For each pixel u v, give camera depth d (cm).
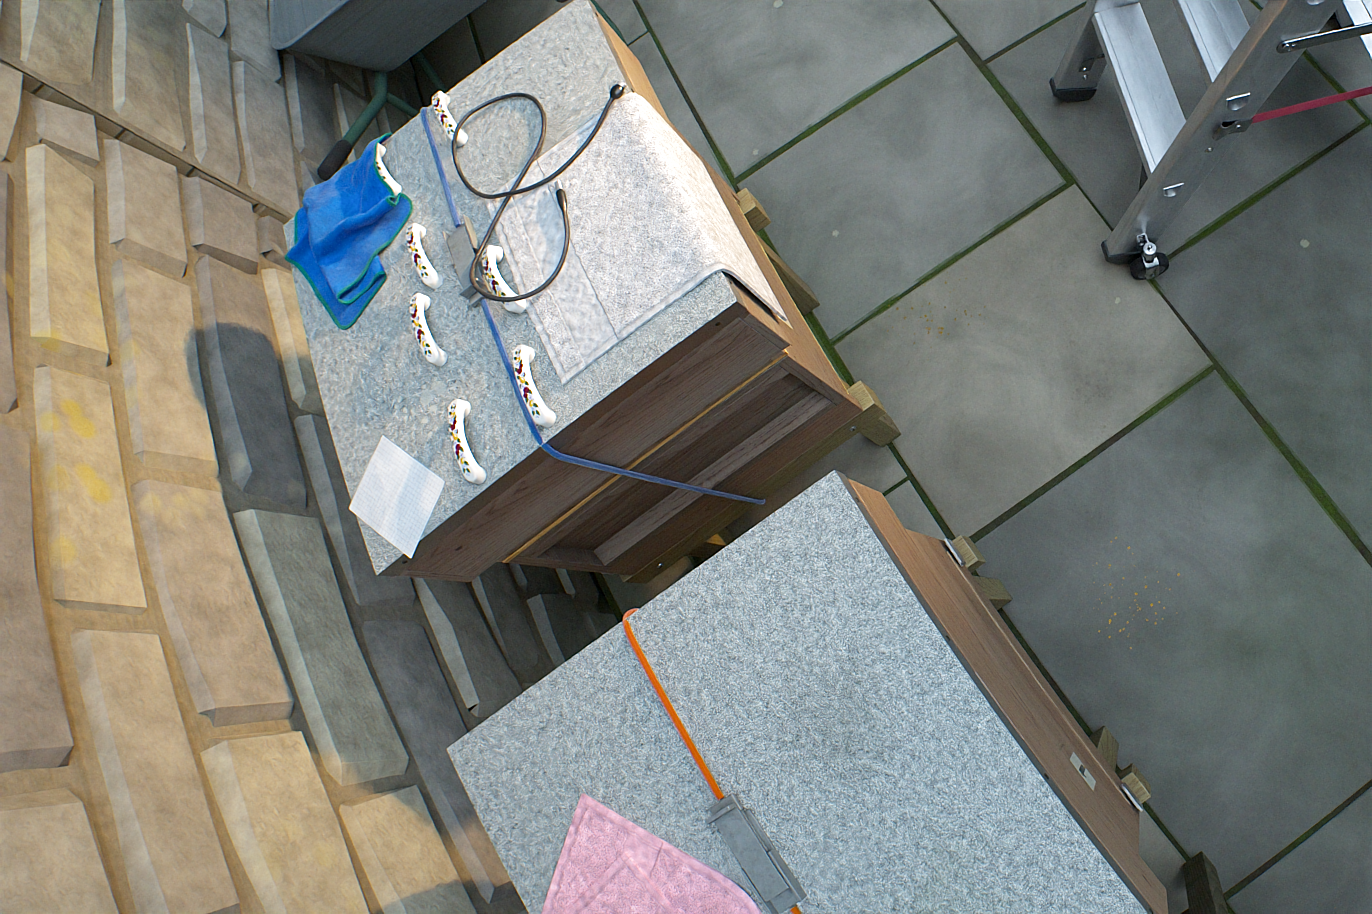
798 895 61.7
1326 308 171.4
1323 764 144.6
